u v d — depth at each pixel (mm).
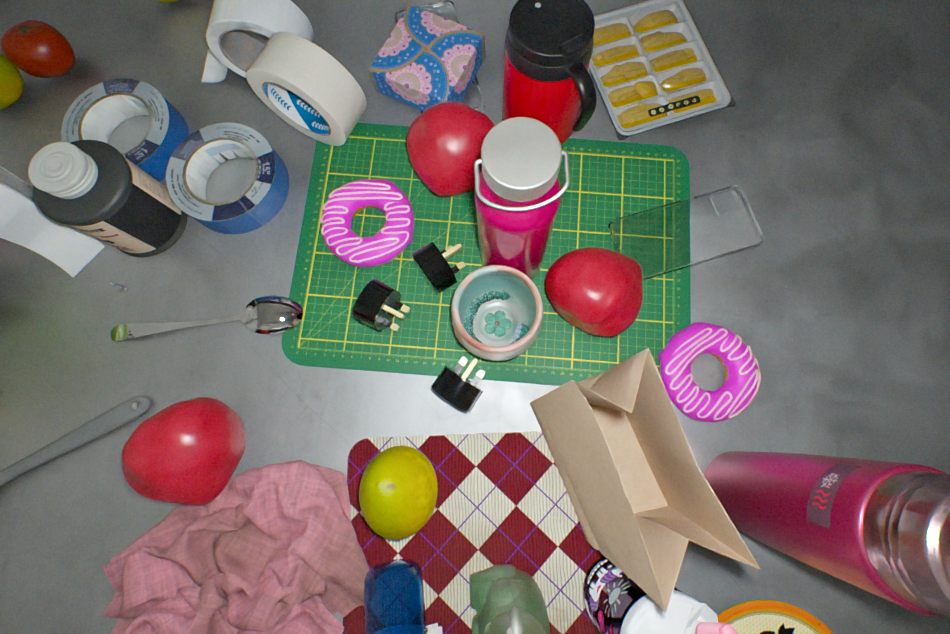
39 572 493
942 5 645
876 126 606
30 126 601
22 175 586
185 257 565
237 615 474
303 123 577
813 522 320
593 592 446
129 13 636
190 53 624
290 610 470
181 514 498
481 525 502
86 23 633
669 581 310
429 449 518
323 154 591
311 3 641
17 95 588
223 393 532
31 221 527
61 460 516
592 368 537
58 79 615
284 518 491
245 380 535
